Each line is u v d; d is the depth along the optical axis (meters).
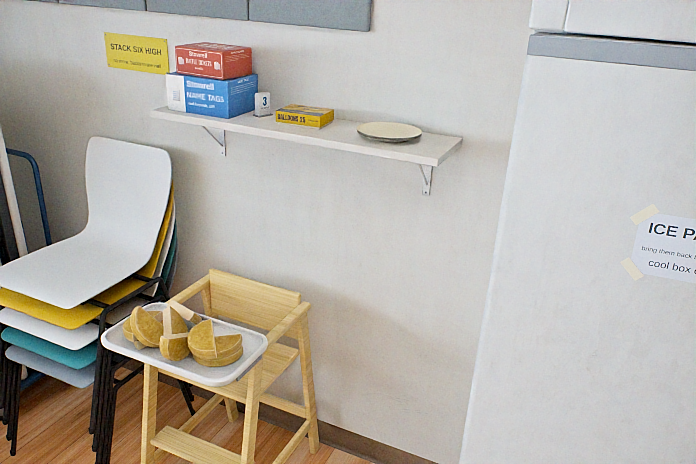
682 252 0.793
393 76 1.698
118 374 2.680
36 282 1.907
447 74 1.631
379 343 2.067
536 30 0.825
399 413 2.143
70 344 1.870
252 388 1.702
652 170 0.773
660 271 0.814
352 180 1.878
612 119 0.771
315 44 1.764
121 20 2.035
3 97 2.429
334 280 2.051
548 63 0.780
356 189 1.883
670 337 0.841
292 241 2.067
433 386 2.035
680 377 0.856
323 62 1.774
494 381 0.991
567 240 0.854
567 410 0.953
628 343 0.870
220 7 1.827
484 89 1.604
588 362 0.908
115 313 2.027
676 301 0.820
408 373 2.060
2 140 2.097
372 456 2.272
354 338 2.106
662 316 0.835
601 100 0.769
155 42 2.003
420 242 1.855
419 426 2.125
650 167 0.773
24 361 2.023
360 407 2.213
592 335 0.889
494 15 1.526
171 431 1.975
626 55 0.737
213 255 2.250
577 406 0.943
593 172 0.805
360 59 1.722
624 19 0.725
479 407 1.023
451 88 1.640
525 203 0.860
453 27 1.580
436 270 1.867
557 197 0.838
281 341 2.262
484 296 1.828
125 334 1.630
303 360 2.008
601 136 0.784
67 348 1.965
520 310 0.925
